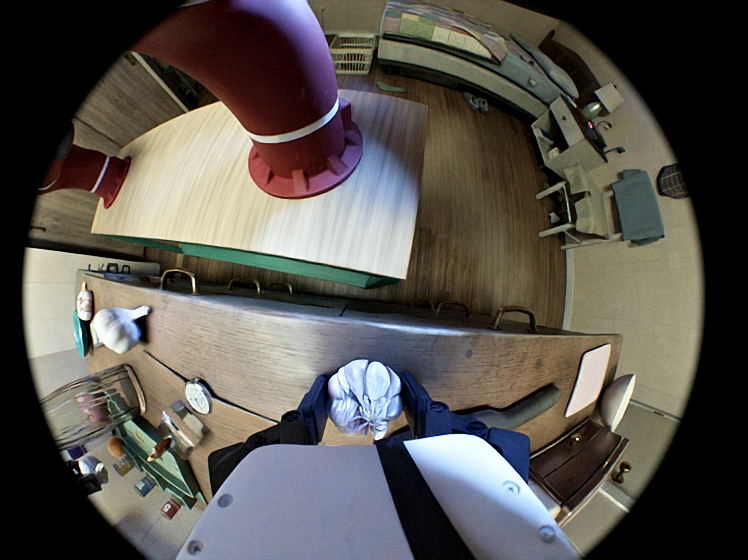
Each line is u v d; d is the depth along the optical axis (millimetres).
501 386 133
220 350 124
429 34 422
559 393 119
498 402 134
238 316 124
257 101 97
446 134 947
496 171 965
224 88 72
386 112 240
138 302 118
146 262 816
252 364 125
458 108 946
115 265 337
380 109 240
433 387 130
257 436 65
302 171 212
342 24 728
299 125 141
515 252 979
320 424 93
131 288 118
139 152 212
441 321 292
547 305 999
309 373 127
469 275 968
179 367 122
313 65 85
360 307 411
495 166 964
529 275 987
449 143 949
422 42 512
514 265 980
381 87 913
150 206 224
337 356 127
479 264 970
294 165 199
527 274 986
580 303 861
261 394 126
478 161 959
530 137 976
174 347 122
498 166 965
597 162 481
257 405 126
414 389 95
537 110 691
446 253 960
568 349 137
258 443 61
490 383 133
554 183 991
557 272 1000
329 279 806
